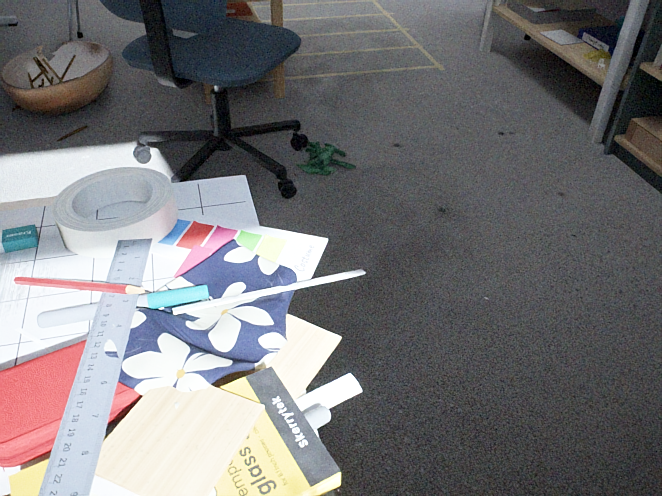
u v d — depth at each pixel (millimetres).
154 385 389
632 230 1823
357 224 1810
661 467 1201
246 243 555
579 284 1624
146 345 410
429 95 2536
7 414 366
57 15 3192
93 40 2925
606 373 1386
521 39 3094
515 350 1433
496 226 1820
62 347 455
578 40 2455
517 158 2143
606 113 2174
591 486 1165
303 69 2716
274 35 1818
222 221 583
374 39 3038
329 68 2733
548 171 2079
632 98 2048
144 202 606
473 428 1260
